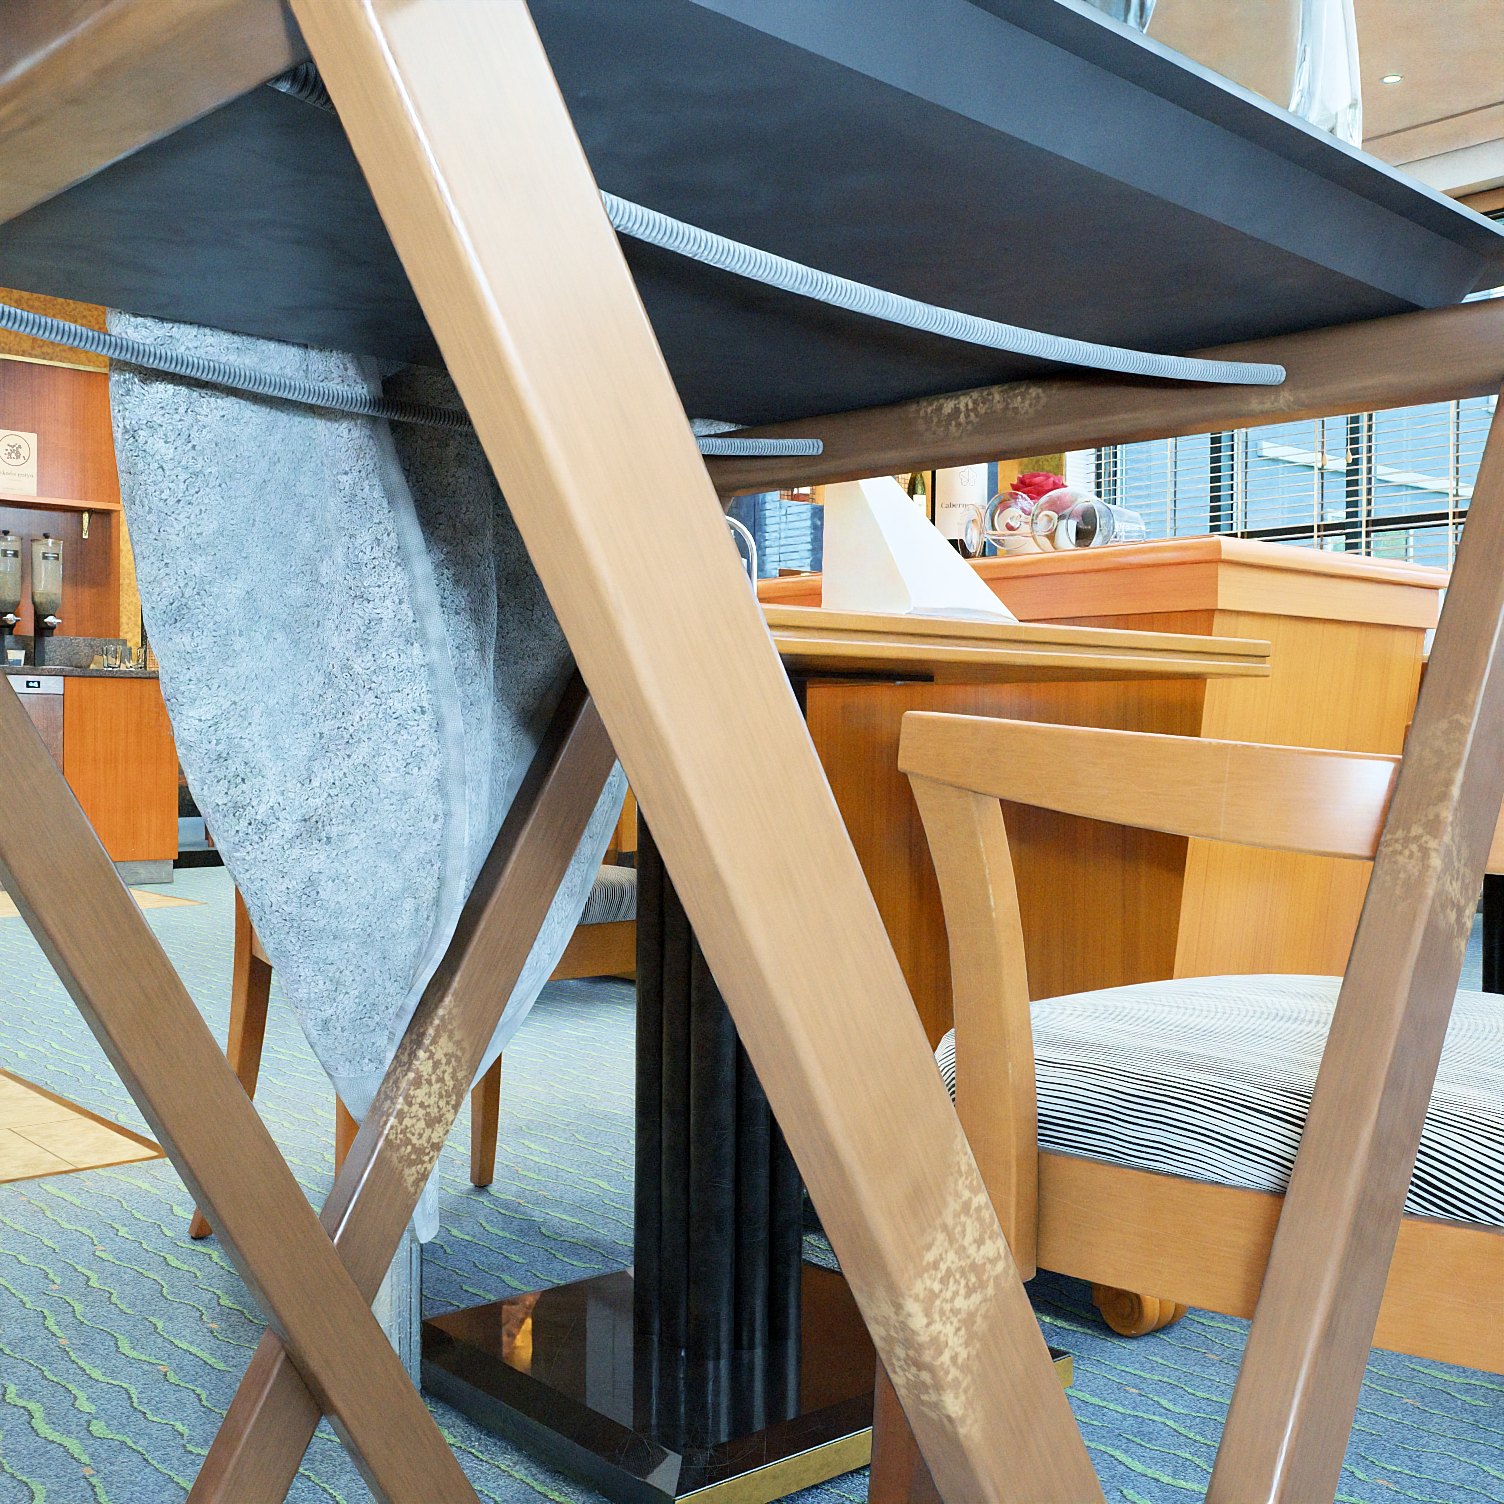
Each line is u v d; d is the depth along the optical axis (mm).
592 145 414
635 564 285
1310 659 1884
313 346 668
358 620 684
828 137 407
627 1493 1408
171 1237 2192
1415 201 509
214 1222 628
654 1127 1693
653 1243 1694
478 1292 1986
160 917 5911
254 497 663
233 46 286
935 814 875
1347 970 461
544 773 753
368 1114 705
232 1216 623
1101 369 649
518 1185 2456
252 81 301
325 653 696
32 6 308
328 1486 1474
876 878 2130
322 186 447
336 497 677
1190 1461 1538
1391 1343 776
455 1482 694
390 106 255
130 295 561
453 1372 1622
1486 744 481
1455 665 488
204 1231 2178
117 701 7060
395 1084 704
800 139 409
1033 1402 368
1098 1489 386
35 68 309
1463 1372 1759
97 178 442
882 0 359
